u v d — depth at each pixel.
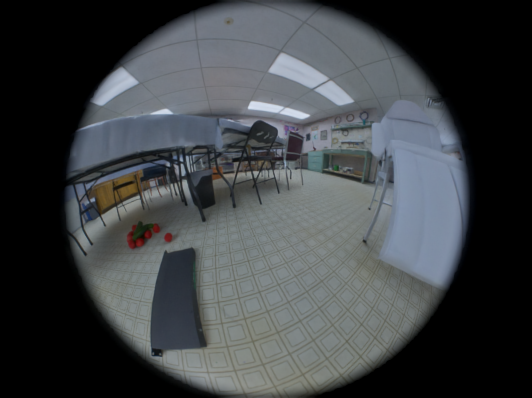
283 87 1.525
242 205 0.963
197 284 0.263
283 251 0.454
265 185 1.668
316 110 2.475
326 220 0.673
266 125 0.787
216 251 0.443
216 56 0.505
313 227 0.613
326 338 0.091
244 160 0.922
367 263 0.288
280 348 0.090
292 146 1.265
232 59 0.645
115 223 0.408
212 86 1.220
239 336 0.122
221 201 1.069
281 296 0.253
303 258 0.404
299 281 0.302
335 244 0.451
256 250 0.465
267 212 0.827
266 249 0.471
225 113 2.697
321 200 1.024
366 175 2.169
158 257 0.318
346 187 1.545
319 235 0.537
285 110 2.775
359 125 1.787
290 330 0.140
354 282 0.235
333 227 0.588
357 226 0.554
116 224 0.403
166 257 0.302
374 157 1.797
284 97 1.964
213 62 0.608
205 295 0.231
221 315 0.177
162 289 0.166
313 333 0.118
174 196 1.318
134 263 0.211
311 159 3.778
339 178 2.445
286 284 0.296
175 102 1.250
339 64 0.525
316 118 3.126
